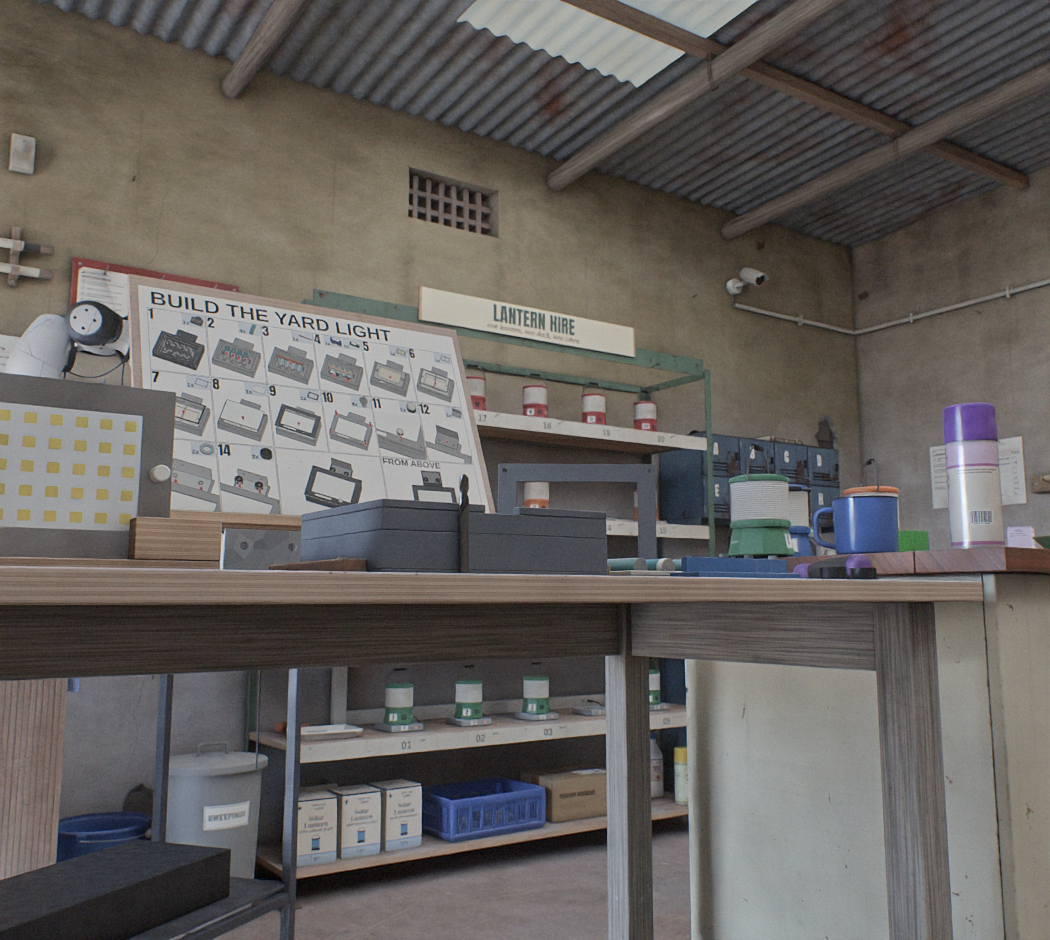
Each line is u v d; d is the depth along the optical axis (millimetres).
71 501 695
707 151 4206
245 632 1169
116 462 715
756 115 3909
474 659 1337
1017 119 4034
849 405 5112
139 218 3201
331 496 1169
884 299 5080
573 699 3875
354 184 3654
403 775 3481
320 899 2912
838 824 1316
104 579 594
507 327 3469
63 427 698
